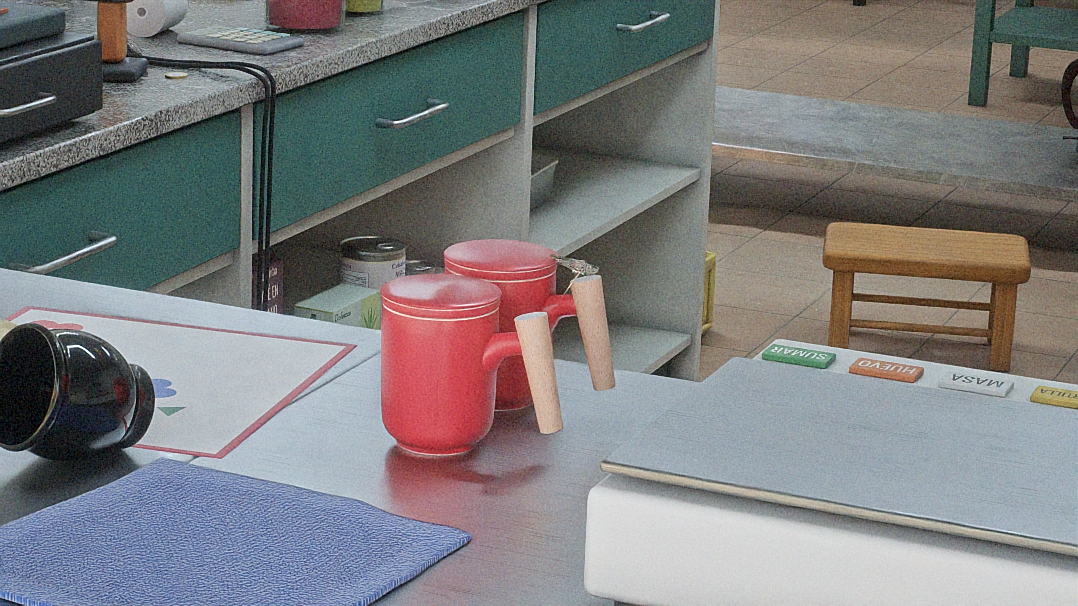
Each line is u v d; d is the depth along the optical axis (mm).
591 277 1954
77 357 1789
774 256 6055
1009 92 8105
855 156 6205
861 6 9599
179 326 2161
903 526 1533
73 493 1773
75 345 1796
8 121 2750
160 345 2107
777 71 8287
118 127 2904
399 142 3632
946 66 8491
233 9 3657
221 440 1889
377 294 3728
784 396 1717
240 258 3256
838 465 1589
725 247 6118
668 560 1568
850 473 1575
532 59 4039
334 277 4067
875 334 5468
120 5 3142
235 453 1864
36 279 2282
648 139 4934
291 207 3358
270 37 3377
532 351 1845
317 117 3389
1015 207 6622
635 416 1980
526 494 1806
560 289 5085
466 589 1636
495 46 3894
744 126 6488
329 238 4242
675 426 1649
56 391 1766
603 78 4330
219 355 2088
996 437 1652
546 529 1742
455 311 1834
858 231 5378
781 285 5813
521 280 1944
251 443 1886
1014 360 5324
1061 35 7804
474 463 1864
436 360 1843
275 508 1749
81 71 2868
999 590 1488
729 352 5302
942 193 6740
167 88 3107
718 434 1637
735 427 1651
